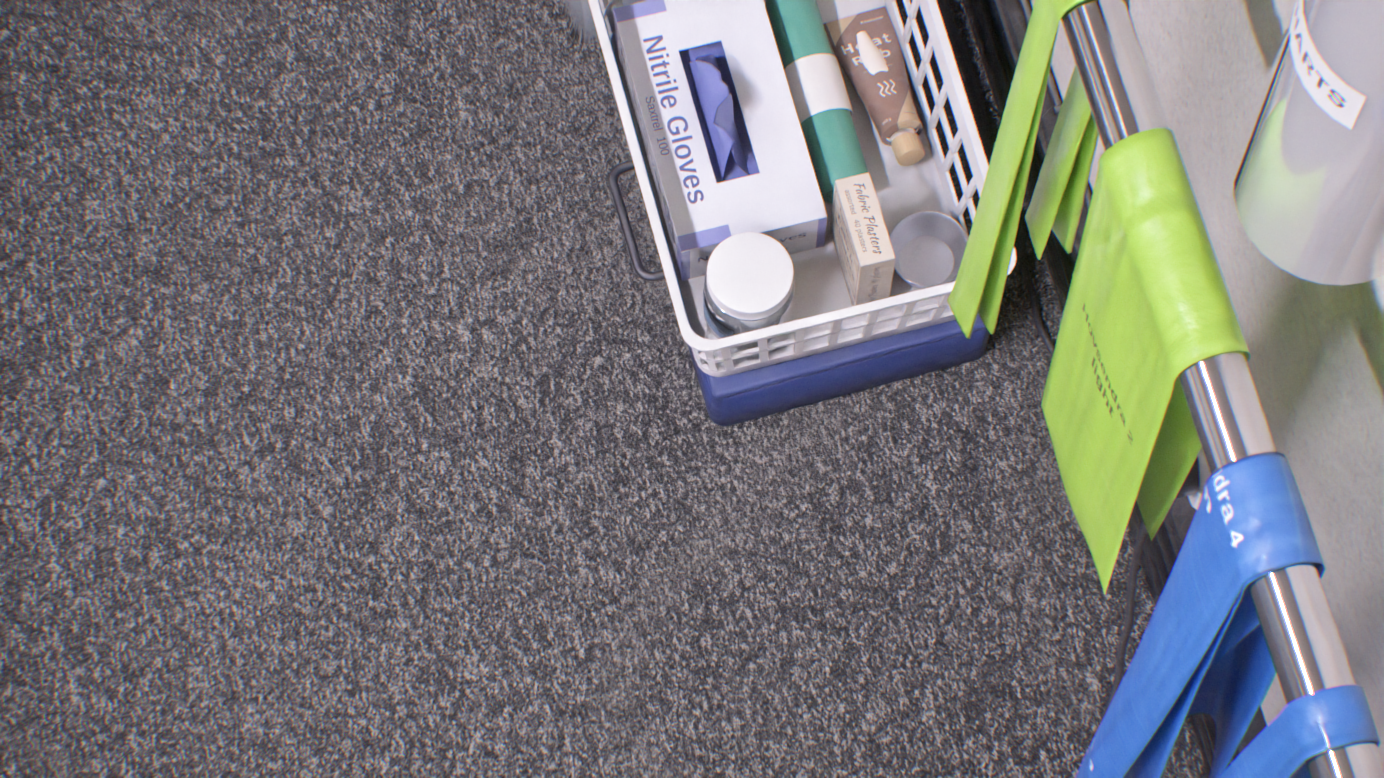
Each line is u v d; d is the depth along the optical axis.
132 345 2.799
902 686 2.708
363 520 2.751
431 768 2.682
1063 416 2.203
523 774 2.682
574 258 2.829
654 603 2.729
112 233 2.832
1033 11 1.987
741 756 2.688
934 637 2.722
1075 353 2.115
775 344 2.643
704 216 2.673
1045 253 2.816
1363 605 2.206
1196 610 1.918
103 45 2.890
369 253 2.828
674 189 2.680
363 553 2.741
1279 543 1.801
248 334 2.803
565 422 2.780
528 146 2.862
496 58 2.889
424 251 2.829
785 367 2.704
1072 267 2.712
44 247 2.828
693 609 2.728
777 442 2.776
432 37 2.895
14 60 2.885
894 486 2.764
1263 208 1.801
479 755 2.686
